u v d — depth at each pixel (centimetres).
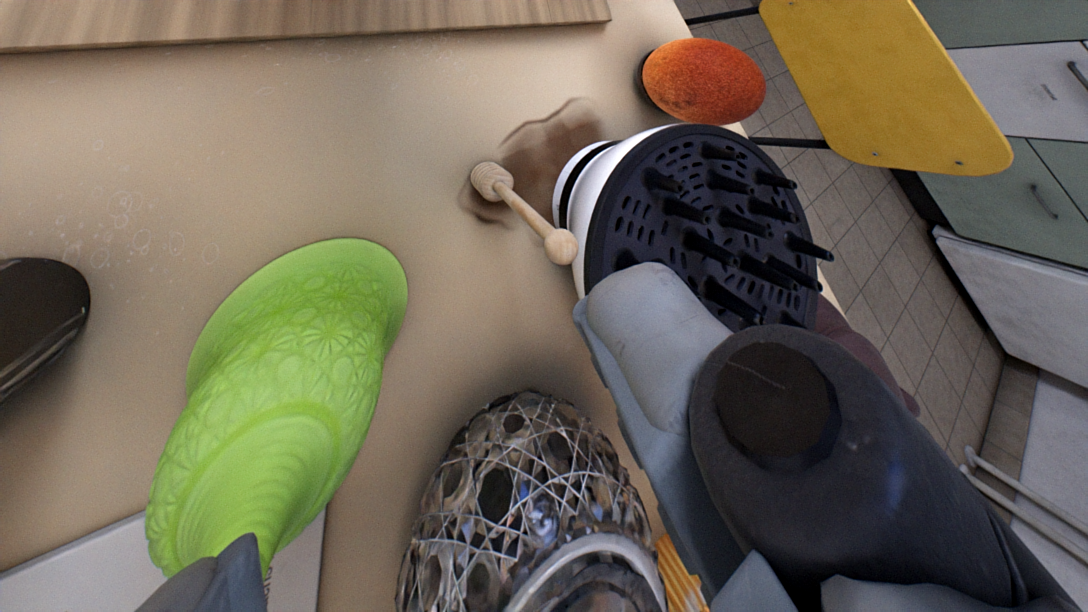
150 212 14.7
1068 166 110.3
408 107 20.5
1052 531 92.7
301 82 18.8
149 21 16.2
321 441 9.7
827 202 131.5
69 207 13.9
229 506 8.2
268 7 18.4
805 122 145.8
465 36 23.8
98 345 12.8
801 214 18.7
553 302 19.4
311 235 16.4
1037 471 106.3
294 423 9.6
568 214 19.0
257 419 9.6
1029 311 121.8
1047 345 120.1
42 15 14.8
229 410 9.7
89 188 14.3
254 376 10.4
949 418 113.4
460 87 22.2
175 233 14.7
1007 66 116.0
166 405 12.9
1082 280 110.9
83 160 14.5
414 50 22.0
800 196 127.0
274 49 18.9
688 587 15.3
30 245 13.1
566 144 23.5
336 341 11.6
